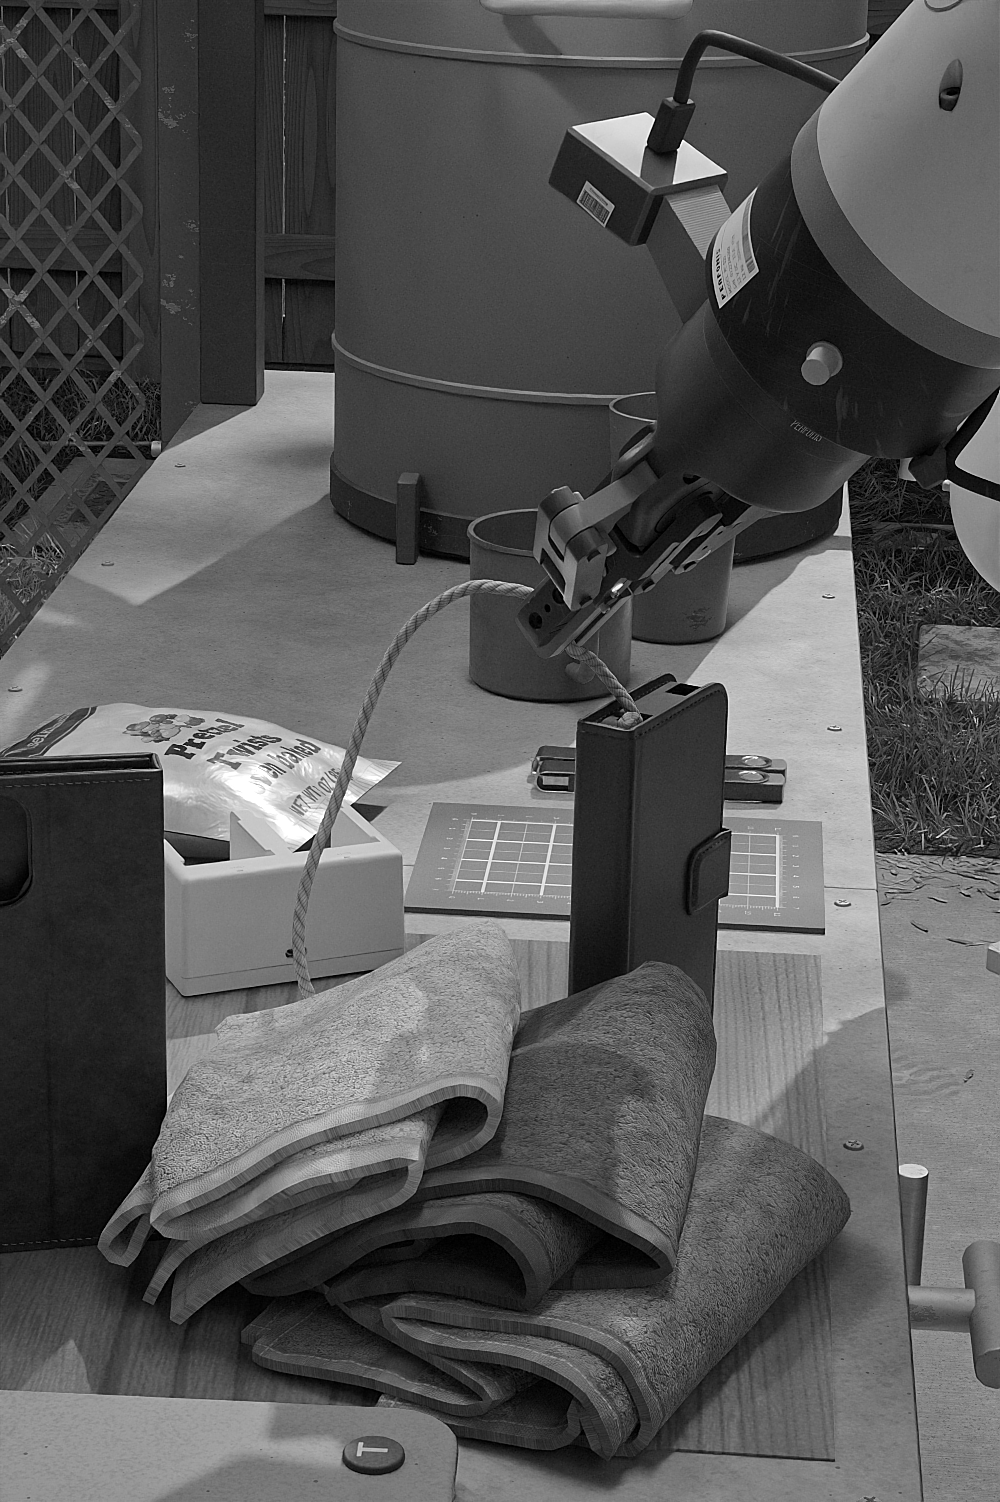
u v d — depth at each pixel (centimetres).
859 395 100.4
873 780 443.1
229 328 226.2
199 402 241.2
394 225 187.3
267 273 676.8
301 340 684.7
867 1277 108.1
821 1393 100.6
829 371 99.1
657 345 184.4
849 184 97.0
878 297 97.7
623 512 107.7
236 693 166.1
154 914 105.3
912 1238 169.8
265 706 164.2
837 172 97.4
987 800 445.3
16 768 104.2
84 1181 107.8
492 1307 98.9
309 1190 101.2
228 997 128.8
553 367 184.7
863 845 147.1
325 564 189.5
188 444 216.8
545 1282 98.2
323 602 182.1
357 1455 92.8
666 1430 98.3
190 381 240.8
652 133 108.1
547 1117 103.5
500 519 169.9
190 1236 101.5
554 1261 98.8
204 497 203.6
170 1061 122.9
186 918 127.5
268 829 132.4
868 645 513.2
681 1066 108.0
